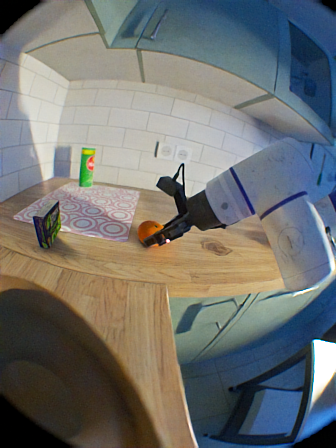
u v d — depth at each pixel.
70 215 0.383
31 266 0.190
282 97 0.405
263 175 0.224
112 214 0.458
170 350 0.155
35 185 0.512
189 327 0.427
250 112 0.675
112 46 0.264
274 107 0.500
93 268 0.252
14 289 0.088
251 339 0.623
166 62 0.377
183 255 0.364
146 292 0.240
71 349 0.095
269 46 0.301
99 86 0.547
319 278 0.153
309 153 0.866
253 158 0.242
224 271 0.338
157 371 0.123
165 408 0.077
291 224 0.191
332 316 1.087
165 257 0.341
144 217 0.501
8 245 0.195
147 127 0.687
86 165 0.577
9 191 0.345
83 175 0.589
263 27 0.249
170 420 0.062
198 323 0.424
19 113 0.270
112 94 0.582
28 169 0.443
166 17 0.230
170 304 0.358
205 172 0.825
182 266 0.326
